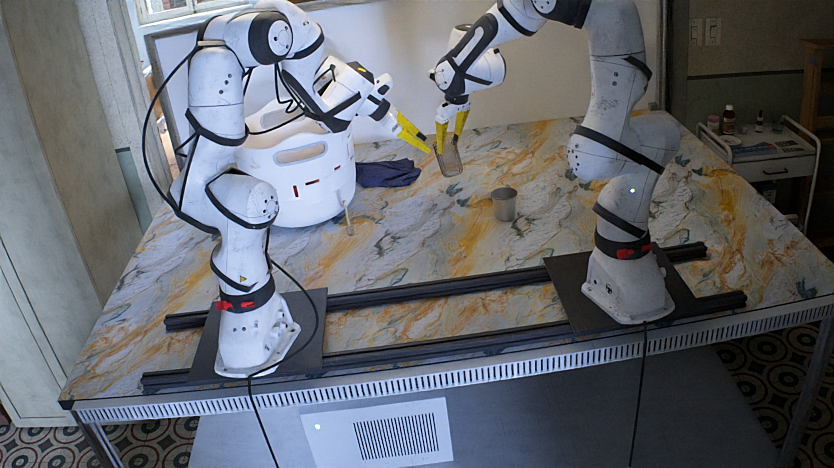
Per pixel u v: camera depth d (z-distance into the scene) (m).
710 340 1.346
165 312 1.607
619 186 1.324
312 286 1.643
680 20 2.336
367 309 1.532
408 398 1.827
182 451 2.381
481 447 1.989
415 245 1.762
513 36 1.390
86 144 2.223
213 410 1.330
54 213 2.018
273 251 1.819
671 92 2.483
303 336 1.408
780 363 2.412
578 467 1.869
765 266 1.486
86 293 2.183
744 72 2.468
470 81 1.518
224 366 1.328
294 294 1.554
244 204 1.188
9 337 2.276
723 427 1.909
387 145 2.406
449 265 1.658
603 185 1.945
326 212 1.879
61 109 2.049
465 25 1.589
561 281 1.480
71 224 2.067
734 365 2.451
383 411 1.826
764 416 2.191
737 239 1.604
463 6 2.225
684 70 2.438
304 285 1.651
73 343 2.301
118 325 1.575
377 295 1.528
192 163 1.212
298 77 1.418
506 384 2.224
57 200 1.995
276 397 1.322
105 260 2.290
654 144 1.242
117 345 1.500
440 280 1.550
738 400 1.996
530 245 1.697
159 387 1.343
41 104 1.915
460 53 1.460
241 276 1.300
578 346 1.338
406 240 1.790
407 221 1.883
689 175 1.943
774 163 2.289
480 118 2.438
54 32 2.010
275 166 1.755
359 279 1.648
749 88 2.503
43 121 1.924
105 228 2.319
